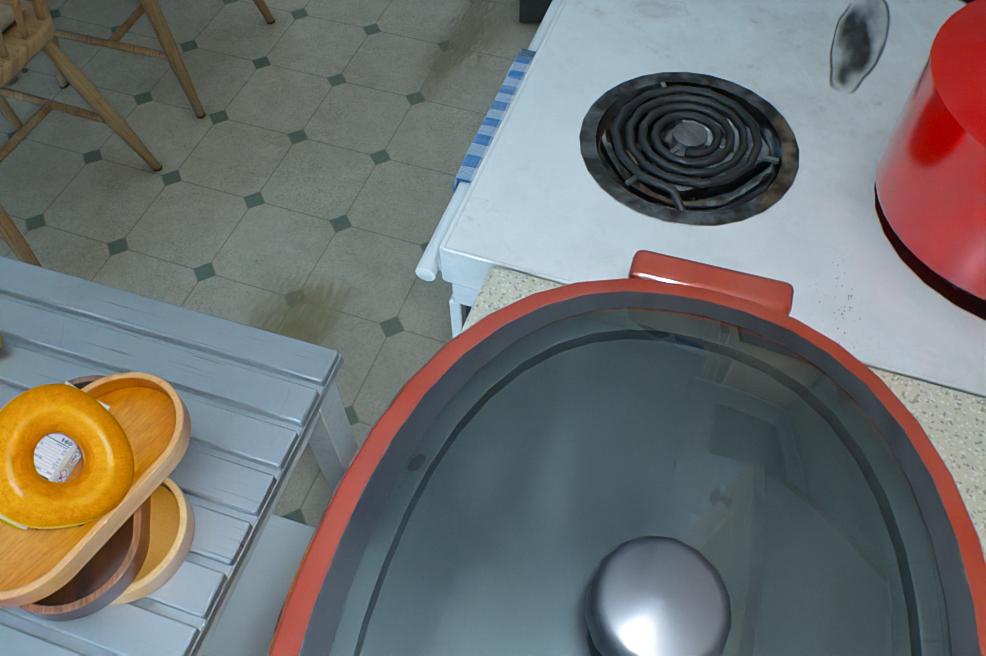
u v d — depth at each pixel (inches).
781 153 29.00
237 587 47.12
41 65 87.73
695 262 15.81
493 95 83.91
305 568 12.56
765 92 30.78
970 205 22.80
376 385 64.87
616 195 27.89
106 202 76.39
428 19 91.17
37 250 73.24
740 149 28.42
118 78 86.34
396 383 64.95
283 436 27.39
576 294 15.40
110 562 24.10
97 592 23.03
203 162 79.14
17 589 22.33
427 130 81.16
